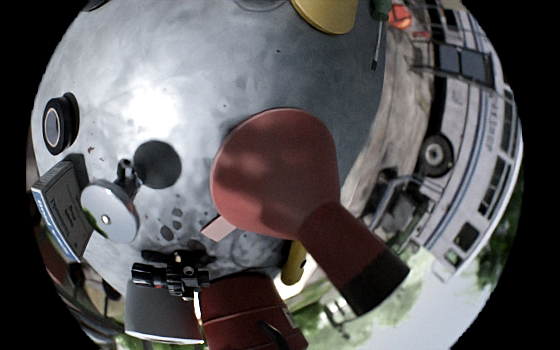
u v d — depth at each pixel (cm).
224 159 11.9
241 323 13.9
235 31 8.8
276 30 9.8
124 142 8.6
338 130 17.3
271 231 11.7
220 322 13.9
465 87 97.4
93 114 6.0
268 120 11.9
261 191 10.7
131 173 7.4
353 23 10.4
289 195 10.1
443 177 184.6
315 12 8.7
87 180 7.3
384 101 126.3
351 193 24.8
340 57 13.1
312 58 12.2
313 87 13.7
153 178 11.1
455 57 52.9
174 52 7.7
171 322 11.2
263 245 21.1
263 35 9.7
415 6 59.8
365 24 11.9
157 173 11.1
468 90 92.5
